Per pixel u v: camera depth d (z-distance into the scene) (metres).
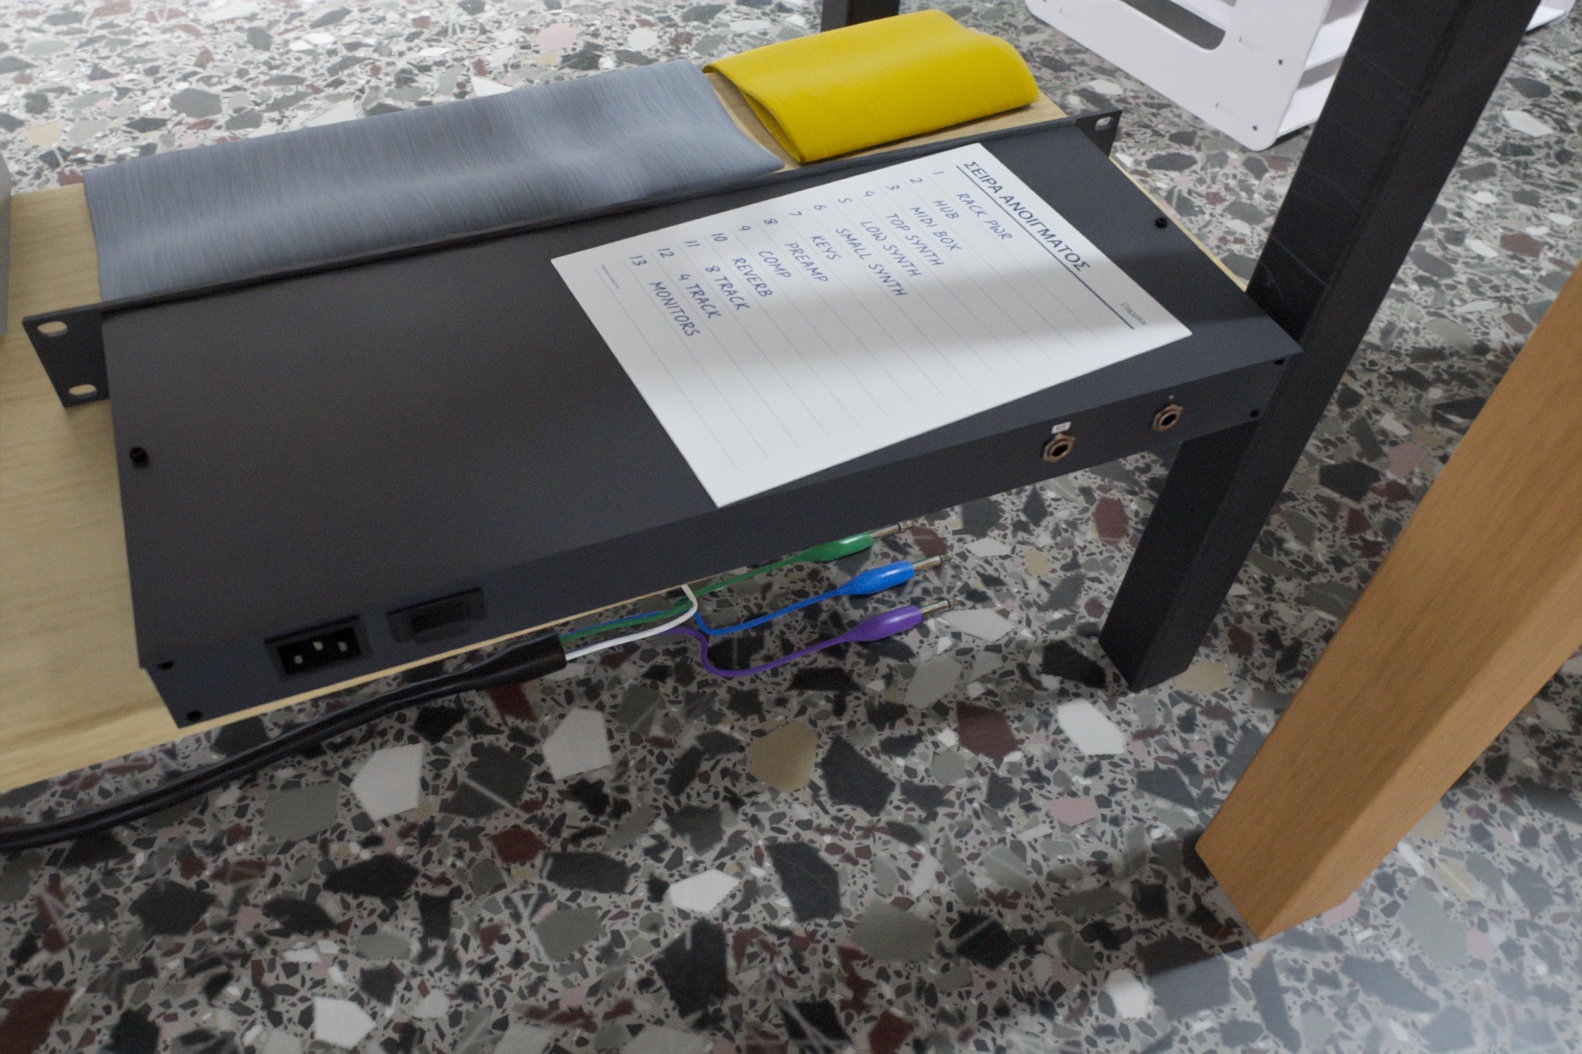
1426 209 0.491
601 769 0.673
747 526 0.444
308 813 0.647
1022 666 0.731
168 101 1.077
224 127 1.056
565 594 0.432
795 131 0.635
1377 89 0.456
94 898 0.612
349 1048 0.572
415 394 0.453
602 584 0.436
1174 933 0.628
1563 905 0.649
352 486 0.423
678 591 0.755
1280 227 0.518
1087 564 0.785
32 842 0.620
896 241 0.527
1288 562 0.794
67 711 0.407
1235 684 0.730
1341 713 0.525
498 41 1.172
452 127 0.628
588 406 0.454
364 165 0.605
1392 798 0.525
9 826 0.635
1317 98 1.135
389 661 0.421
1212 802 0.678
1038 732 0.702
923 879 0.640
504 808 0.655
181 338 0.467
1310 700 0.541
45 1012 0.576
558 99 0.647
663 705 0.701
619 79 0.662
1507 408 0.412
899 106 0.652
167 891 0.616
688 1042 0.581
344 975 0.594
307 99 1.090
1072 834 0.661
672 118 0.638
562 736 0.685
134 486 0.418
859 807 0.666
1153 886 0.644
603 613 0.741
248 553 0.401
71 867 0.622
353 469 0.428
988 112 0.666
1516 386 0.407
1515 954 0.630
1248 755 0.699
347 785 0.659
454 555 0.405
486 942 0.607
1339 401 0.898
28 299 0.538
